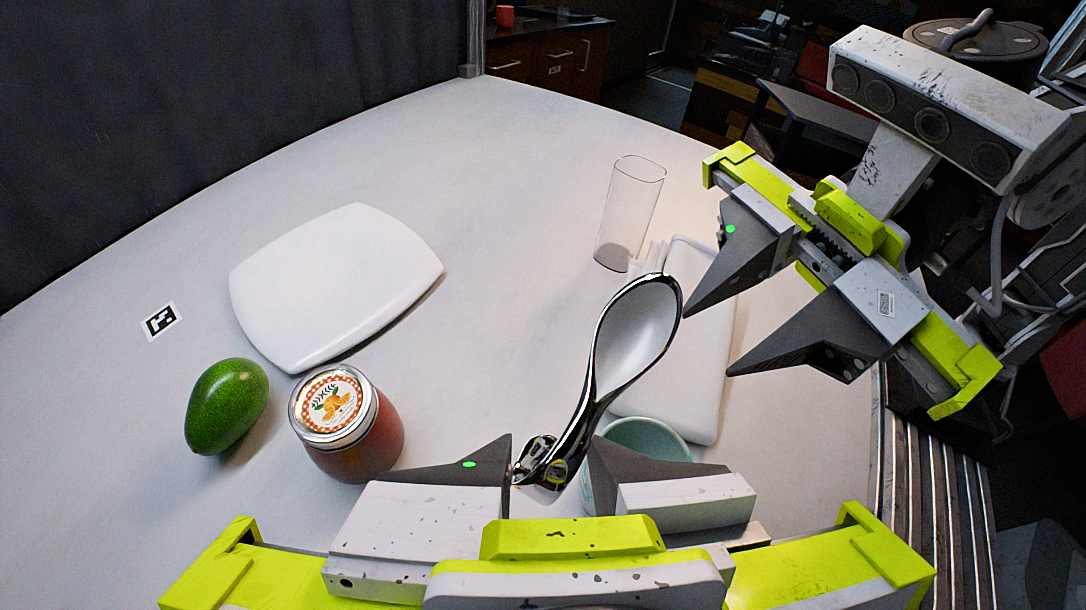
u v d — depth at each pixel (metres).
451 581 0.055
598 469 0.128
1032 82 0.095
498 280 0.475
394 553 0.071
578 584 0.056
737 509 0.091
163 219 0.502
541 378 0.390
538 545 0.063
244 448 0.299
